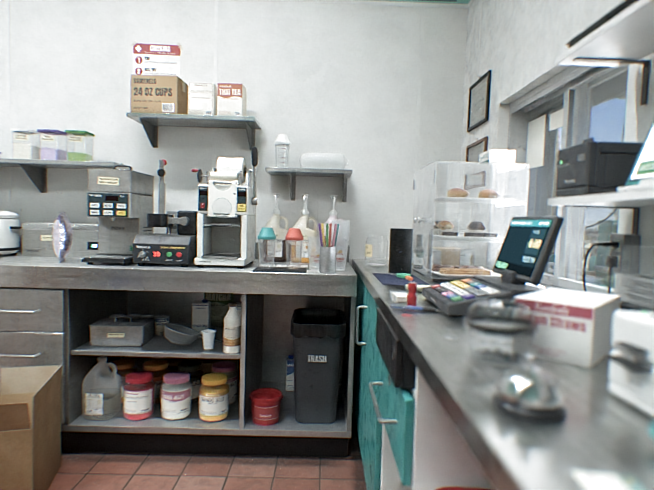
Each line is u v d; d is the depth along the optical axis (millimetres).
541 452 469
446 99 2770
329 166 2782
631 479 423
